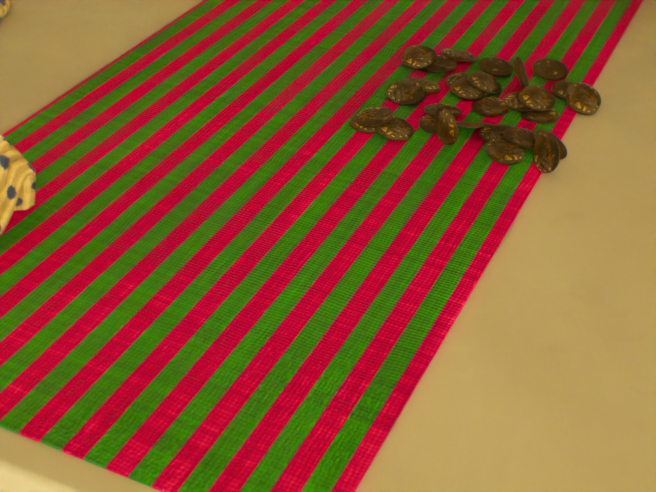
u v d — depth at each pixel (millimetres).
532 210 423
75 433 314
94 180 428
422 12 578
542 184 440
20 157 385
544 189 436
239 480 301
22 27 548
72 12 566
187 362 341
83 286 371
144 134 459
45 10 567
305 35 549
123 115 473
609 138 473
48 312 359
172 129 464
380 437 317
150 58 521
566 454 315
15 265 380
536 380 341
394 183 434
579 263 395
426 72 516
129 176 431
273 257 389
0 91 490
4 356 340
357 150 454
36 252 387
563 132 474
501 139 462
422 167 445
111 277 376
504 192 431
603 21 577
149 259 385
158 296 368
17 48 528
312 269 384
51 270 378
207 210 413
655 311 373
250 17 565
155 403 325
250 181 431
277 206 417
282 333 354
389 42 545
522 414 329
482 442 318
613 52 548
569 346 356
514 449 316
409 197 425
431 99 495
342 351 348
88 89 492
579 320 367
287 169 440
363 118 468
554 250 401
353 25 561
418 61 514
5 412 320
